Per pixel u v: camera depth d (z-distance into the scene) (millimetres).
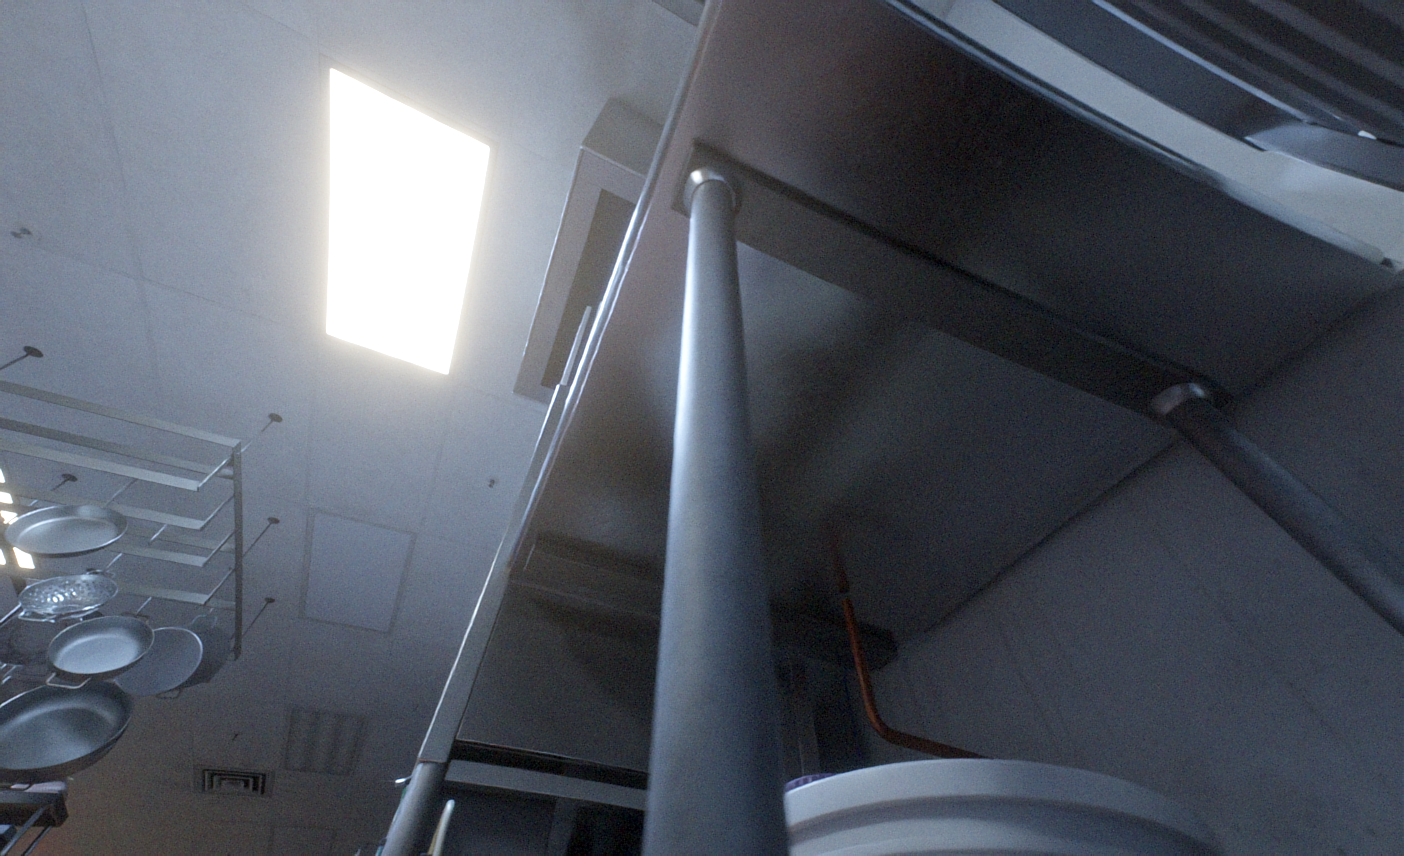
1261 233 664
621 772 916
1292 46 424
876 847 328
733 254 461
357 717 5175
